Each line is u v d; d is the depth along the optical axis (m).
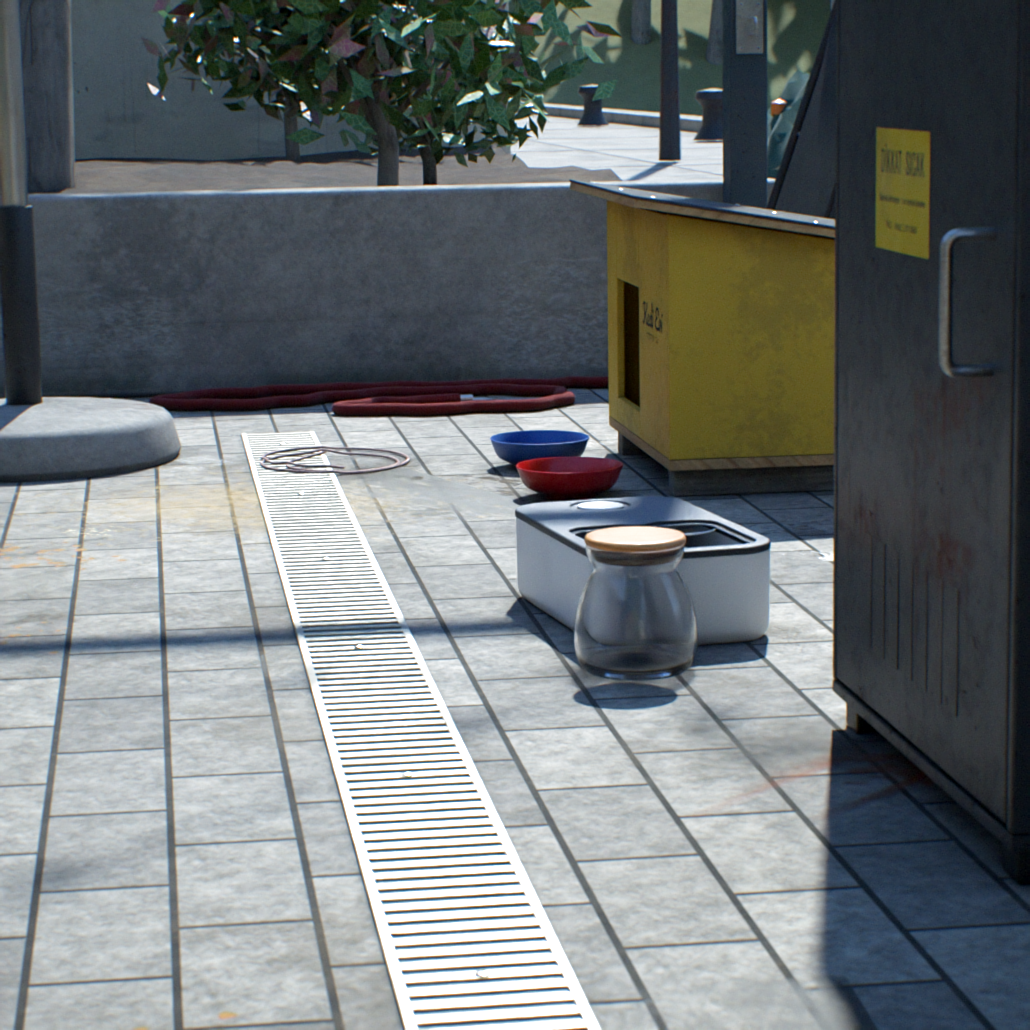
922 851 1.986
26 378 4.024
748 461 3.606
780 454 3.611
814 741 2.307
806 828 2.050
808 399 3.604
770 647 2.684
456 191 4.828
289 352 4.834
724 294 3.562
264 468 3.913
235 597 2.980
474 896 1.888
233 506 3.600
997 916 1.833
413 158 8.564
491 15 5.407
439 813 2.093
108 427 3.910
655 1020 1.644
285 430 4.347
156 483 3.811
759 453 3.607
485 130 6.327
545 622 2.821
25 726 2.407
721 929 1.814
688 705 2.447
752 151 4.787
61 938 1.817
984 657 1.925
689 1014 1.654
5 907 1.886
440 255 4.843
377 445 4.158
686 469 3.596
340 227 4.808
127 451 3.920
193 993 1.705
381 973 1.737
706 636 2.690
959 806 2.104
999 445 1.872
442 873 1.938
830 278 3.579
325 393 4.684
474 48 5.460
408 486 3.742
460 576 3.082
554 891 1.903
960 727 1.990
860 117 2.200
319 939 1.807
